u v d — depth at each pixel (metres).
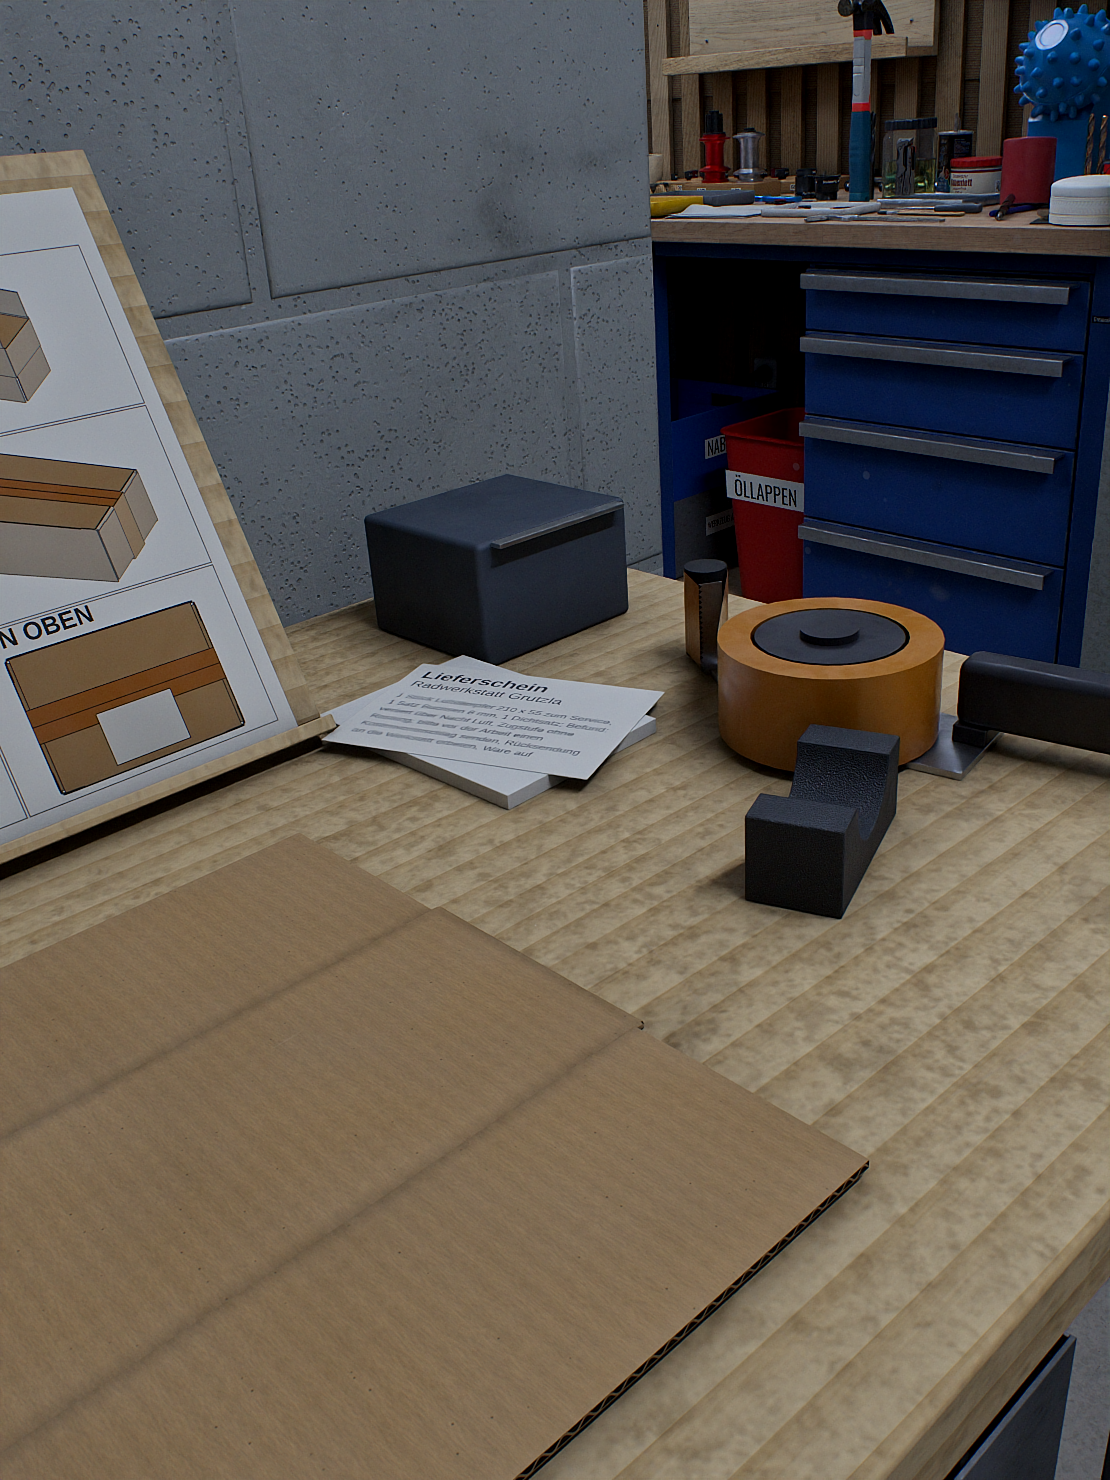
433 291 0.884
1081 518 1.996
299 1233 0.382
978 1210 0.383
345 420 0.862
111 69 0.701
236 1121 0.427
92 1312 0.361
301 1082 0.443
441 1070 0.444
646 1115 0.418
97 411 0.659
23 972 0.512
